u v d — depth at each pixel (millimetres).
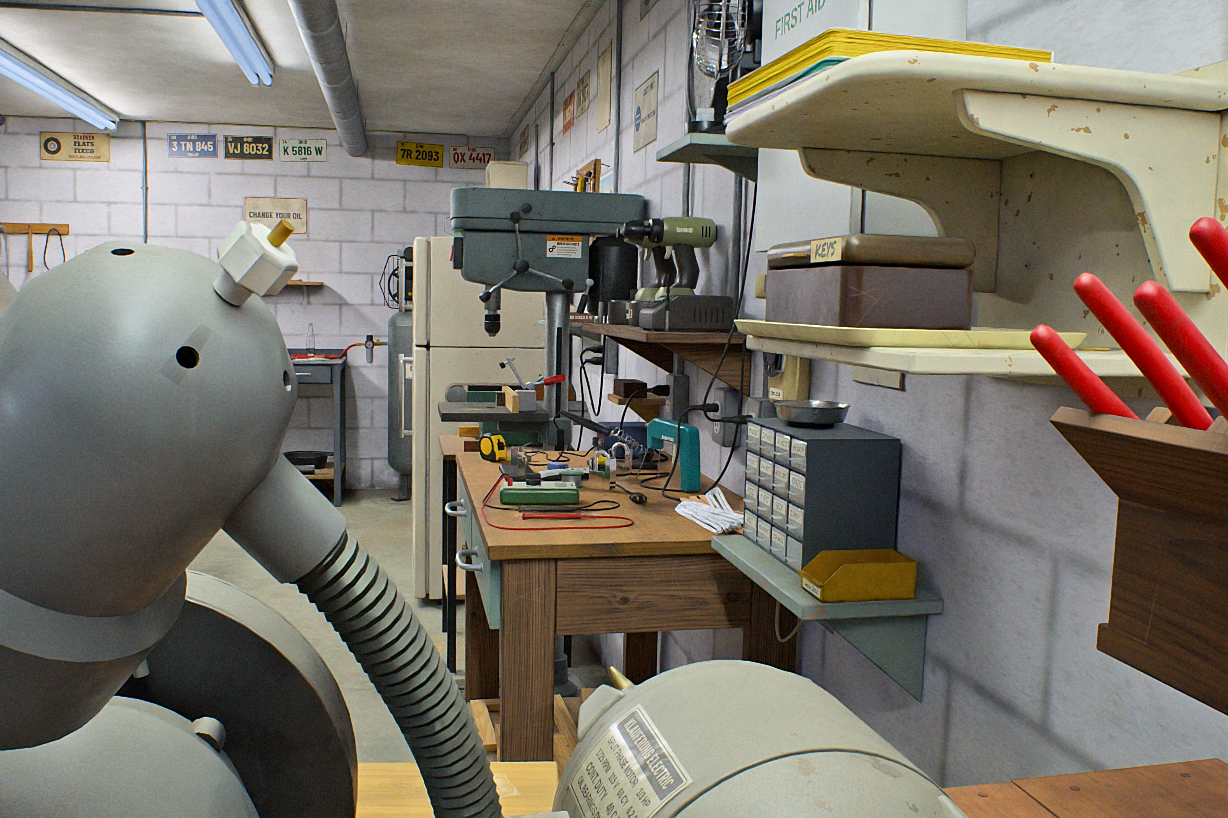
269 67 4616
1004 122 823
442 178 6765
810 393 1804
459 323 4179
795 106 928
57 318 233
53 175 6286
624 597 1744
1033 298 1137
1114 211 1003
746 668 500
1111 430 554
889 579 1338
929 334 882
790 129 1035
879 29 1271
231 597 492
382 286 6760
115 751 370
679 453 2233
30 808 318
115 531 243
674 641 2694
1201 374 455
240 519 272
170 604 289
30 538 238
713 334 2028
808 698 471
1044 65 804
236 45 4066
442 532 3923
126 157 6361
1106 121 841
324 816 487
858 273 906
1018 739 1182
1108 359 841
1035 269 1133
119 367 230
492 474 2356
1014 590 1194
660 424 2254
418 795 665
